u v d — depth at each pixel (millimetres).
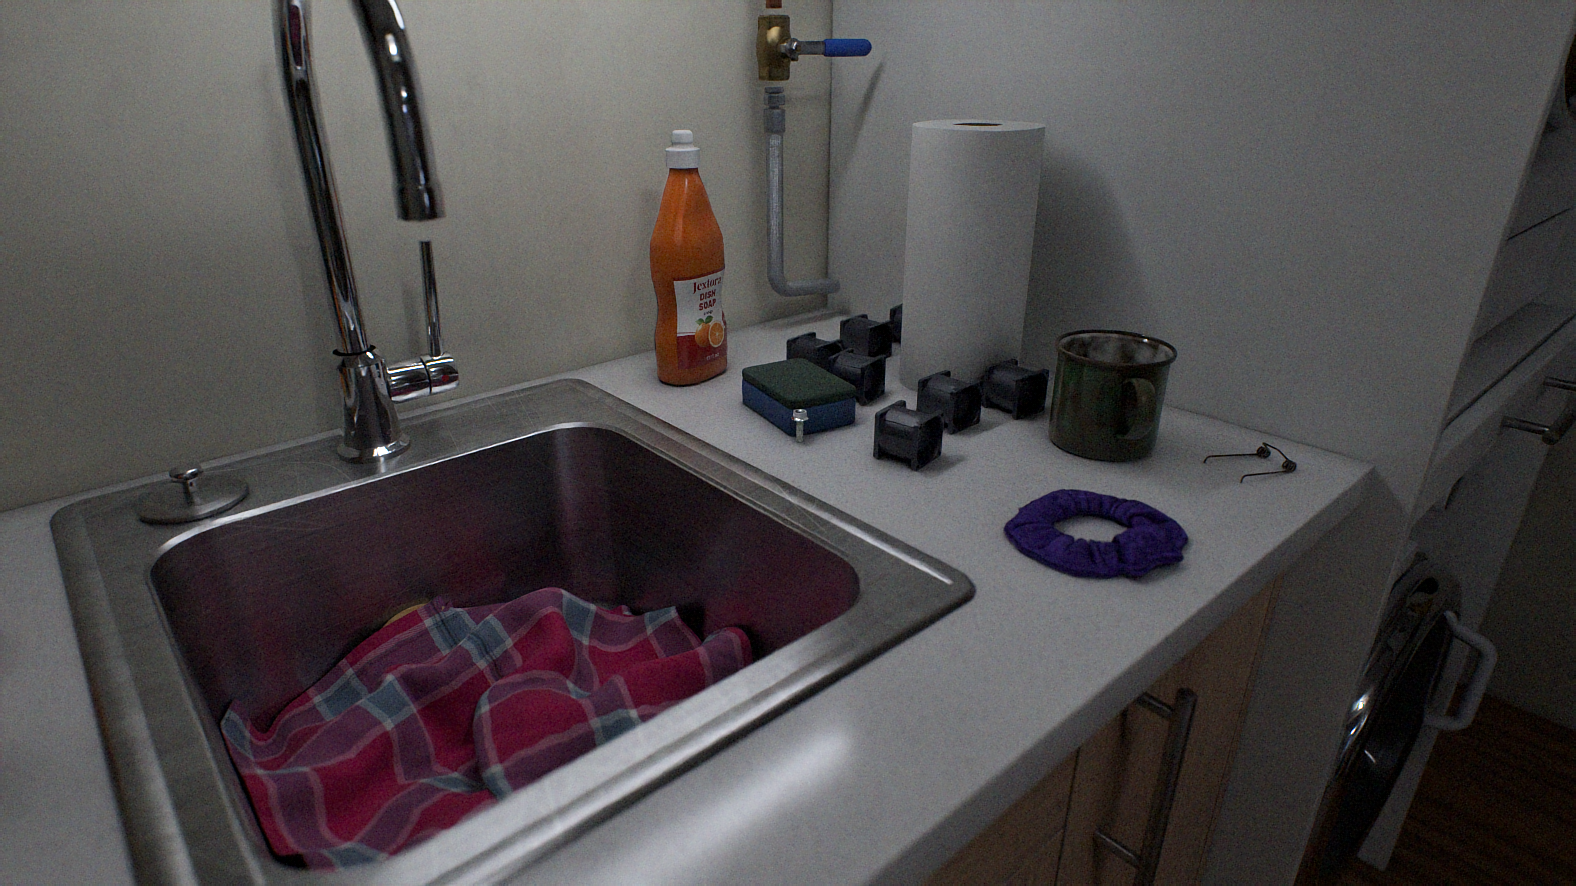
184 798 372
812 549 572
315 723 628
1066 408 678
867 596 506
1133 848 696
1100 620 488
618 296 885
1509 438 1125
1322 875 1046
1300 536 588
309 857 471
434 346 698
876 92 933
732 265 968
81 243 596
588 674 655
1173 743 547
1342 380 670
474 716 600
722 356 852
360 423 666
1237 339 721
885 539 562
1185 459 677
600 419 751
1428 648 1116
